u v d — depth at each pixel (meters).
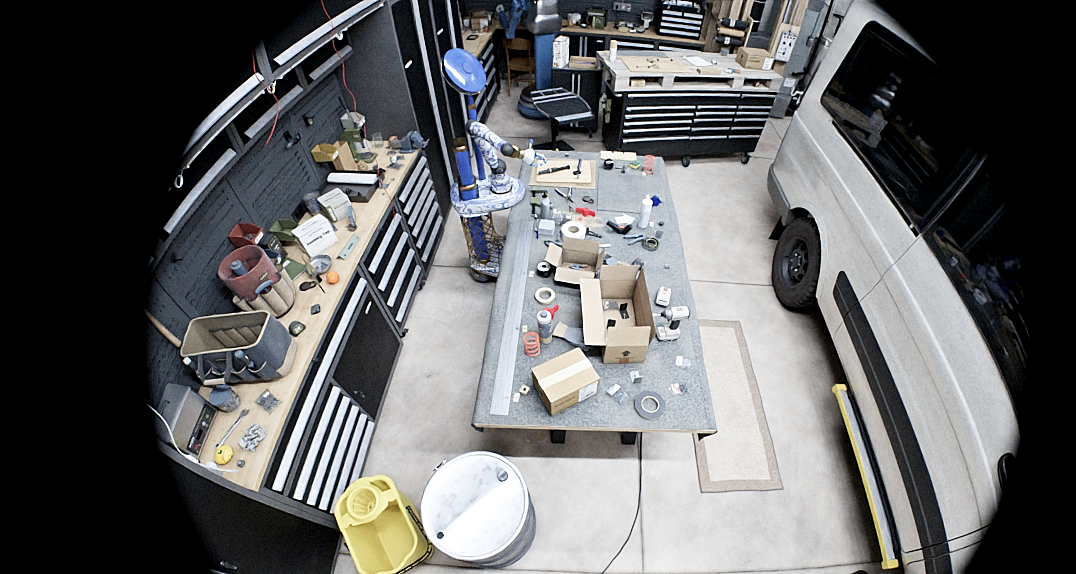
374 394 2.478
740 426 2.710
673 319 1.973
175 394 1.351
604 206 2.769
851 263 2.409
